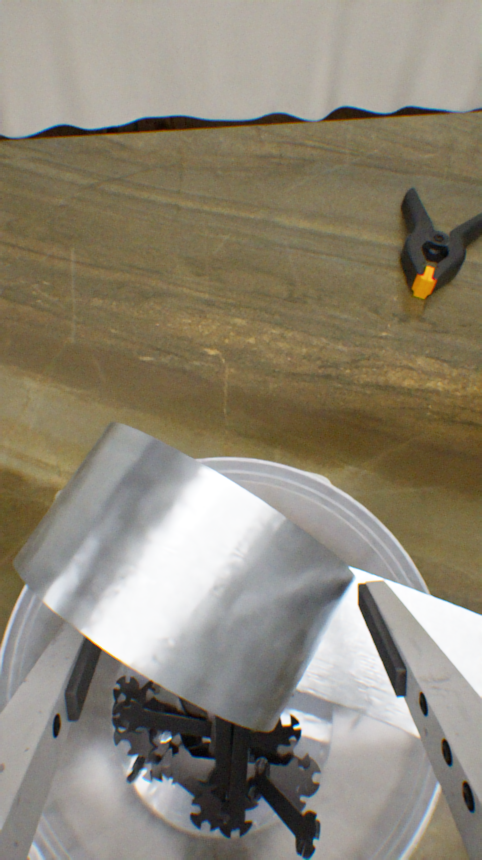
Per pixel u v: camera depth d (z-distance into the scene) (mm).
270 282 618
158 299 598
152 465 117
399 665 107
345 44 711
